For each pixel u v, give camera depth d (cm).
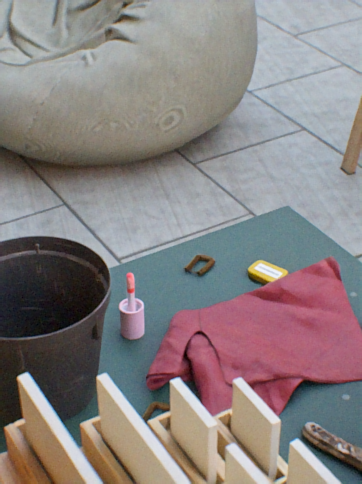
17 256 89.6
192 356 91.0
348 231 243.9
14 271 90.2
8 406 84.7
